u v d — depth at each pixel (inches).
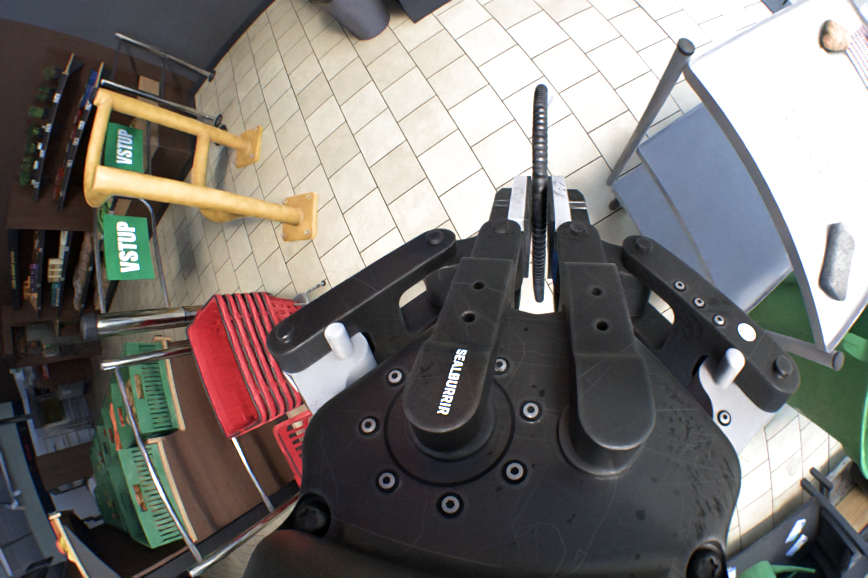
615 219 44.85
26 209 41.37
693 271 2.70
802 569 18.02
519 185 4.57
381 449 2.00
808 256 10.41
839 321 9.43
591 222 46.03
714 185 22.45
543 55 46.75
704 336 2.31
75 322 99.74
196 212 76.22
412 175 54.66
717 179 22.30
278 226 64.70
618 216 44.68
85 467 102.01
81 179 64.54
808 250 10.40
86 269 81.42
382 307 3.27
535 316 2.74
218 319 43.54
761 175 10.89
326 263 60.69
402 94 54.90
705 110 22.09
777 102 10.37
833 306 9.66
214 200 40.68
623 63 42.55
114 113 58.90
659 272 2.77
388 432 2.09
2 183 29.73
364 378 2.49
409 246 3.68
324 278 60.93
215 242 72.77
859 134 7.42
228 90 72.31
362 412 2.24
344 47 58.99
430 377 1.99
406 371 2.47
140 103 36.87
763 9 29.62
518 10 47.43
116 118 60.95
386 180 56.22
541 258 5.46
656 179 24.02
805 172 10.11
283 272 64.44
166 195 32.66
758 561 27.97
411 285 3.42
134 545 33.78
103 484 51.22
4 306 52.93
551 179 4.61
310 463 1.97
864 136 7.17
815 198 9.96
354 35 55.81
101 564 15.49
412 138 54.49
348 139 58.63
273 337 2.89
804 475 30.91
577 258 3.10
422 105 53.75
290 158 63.48
